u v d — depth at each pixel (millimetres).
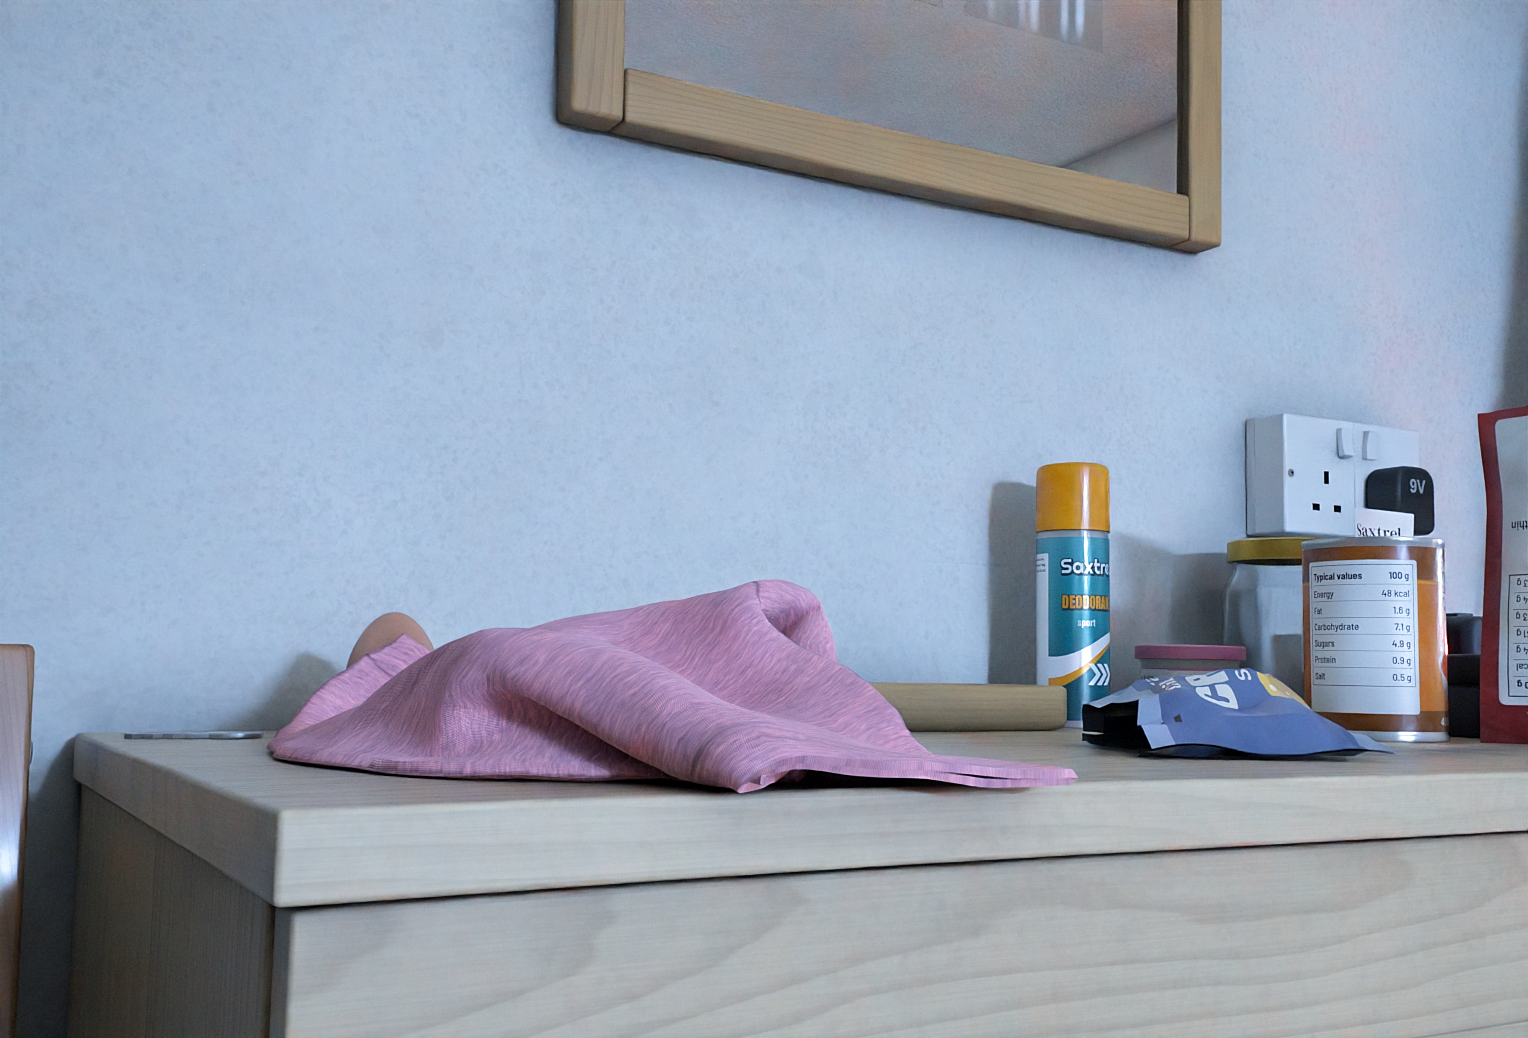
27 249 735
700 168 924
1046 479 971
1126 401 1088
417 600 819
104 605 742
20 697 639
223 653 768
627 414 888
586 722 434
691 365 912
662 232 908
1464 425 1275
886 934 440
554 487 862
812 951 427
